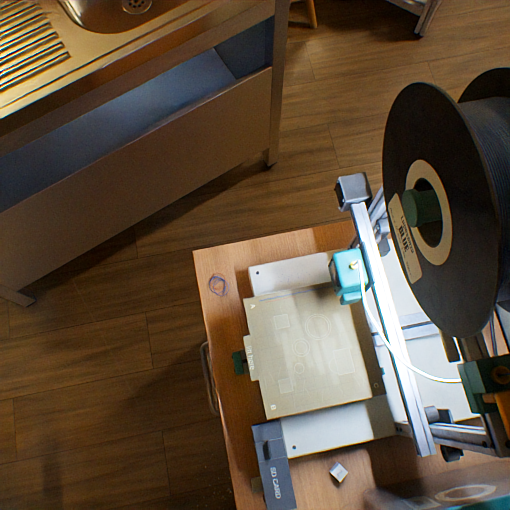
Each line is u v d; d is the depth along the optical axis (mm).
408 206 386
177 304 1721
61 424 1608
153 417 1613
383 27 2057
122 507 1536
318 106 1948
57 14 1041
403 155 430
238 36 1519
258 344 808
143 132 1239
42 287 1740
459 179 340
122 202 1459
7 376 1652
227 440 862
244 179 1858
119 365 1661
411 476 845
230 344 910
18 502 1541
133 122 1714
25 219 1255
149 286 1740
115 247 1782
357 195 729
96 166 1233
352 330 814
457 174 342
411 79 1983
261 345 807
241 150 1606
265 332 813
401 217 463
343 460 852
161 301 1724
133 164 1320
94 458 1577
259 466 773
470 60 2008
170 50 1033
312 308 825
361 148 1894
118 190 1389
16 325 1702
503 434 474
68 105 1002
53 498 1544
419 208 372
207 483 1555
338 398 783
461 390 835
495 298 326
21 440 1594
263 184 1852
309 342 808
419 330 849
